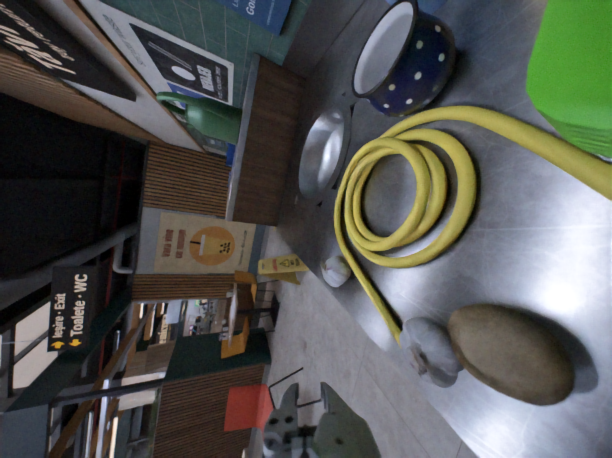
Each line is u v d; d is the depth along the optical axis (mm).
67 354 2526
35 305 3440
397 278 228
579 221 118
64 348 2477
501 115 152
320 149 609
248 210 706
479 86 179
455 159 177
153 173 3482
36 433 2011
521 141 139
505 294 142
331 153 599
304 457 89
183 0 489
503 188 152
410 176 232
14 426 1929
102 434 3404
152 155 3417
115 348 6218
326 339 1800
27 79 1381
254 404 1841
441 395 170
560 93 90
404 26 208
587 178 110
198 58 715
